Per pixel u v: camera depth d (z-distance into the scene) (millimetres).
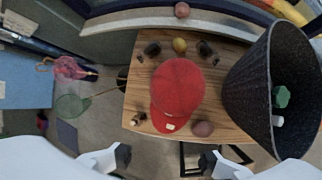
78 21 365
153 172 1090
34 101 1048
